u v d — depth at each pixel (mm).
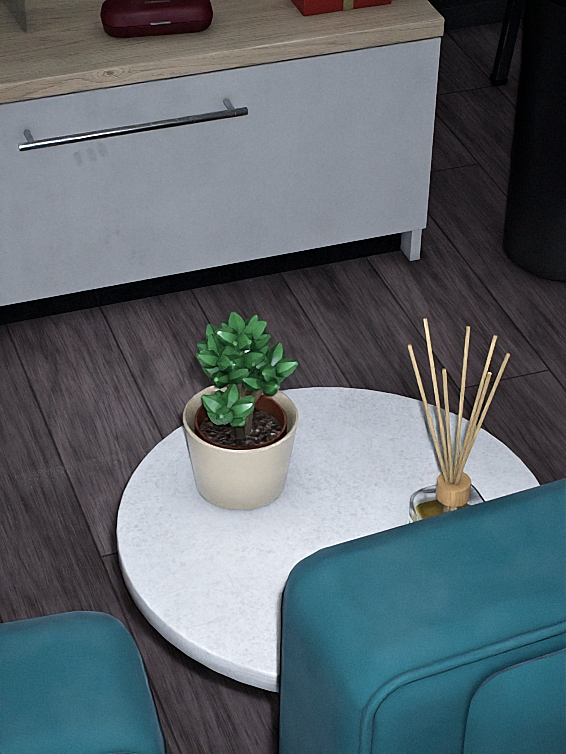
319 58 2741
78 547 2493
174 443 1855
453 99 3497
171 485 1804
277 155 2818
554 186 2918
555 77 2812
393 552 1324
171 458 1837
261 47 2690
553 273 3012
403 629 1263
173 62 2654
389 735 1262
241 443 1755
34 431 2687
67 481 2600
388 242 3065
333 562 1316
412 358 1582
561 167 2893
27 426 2695
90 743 1184
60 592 2424
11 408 2728
